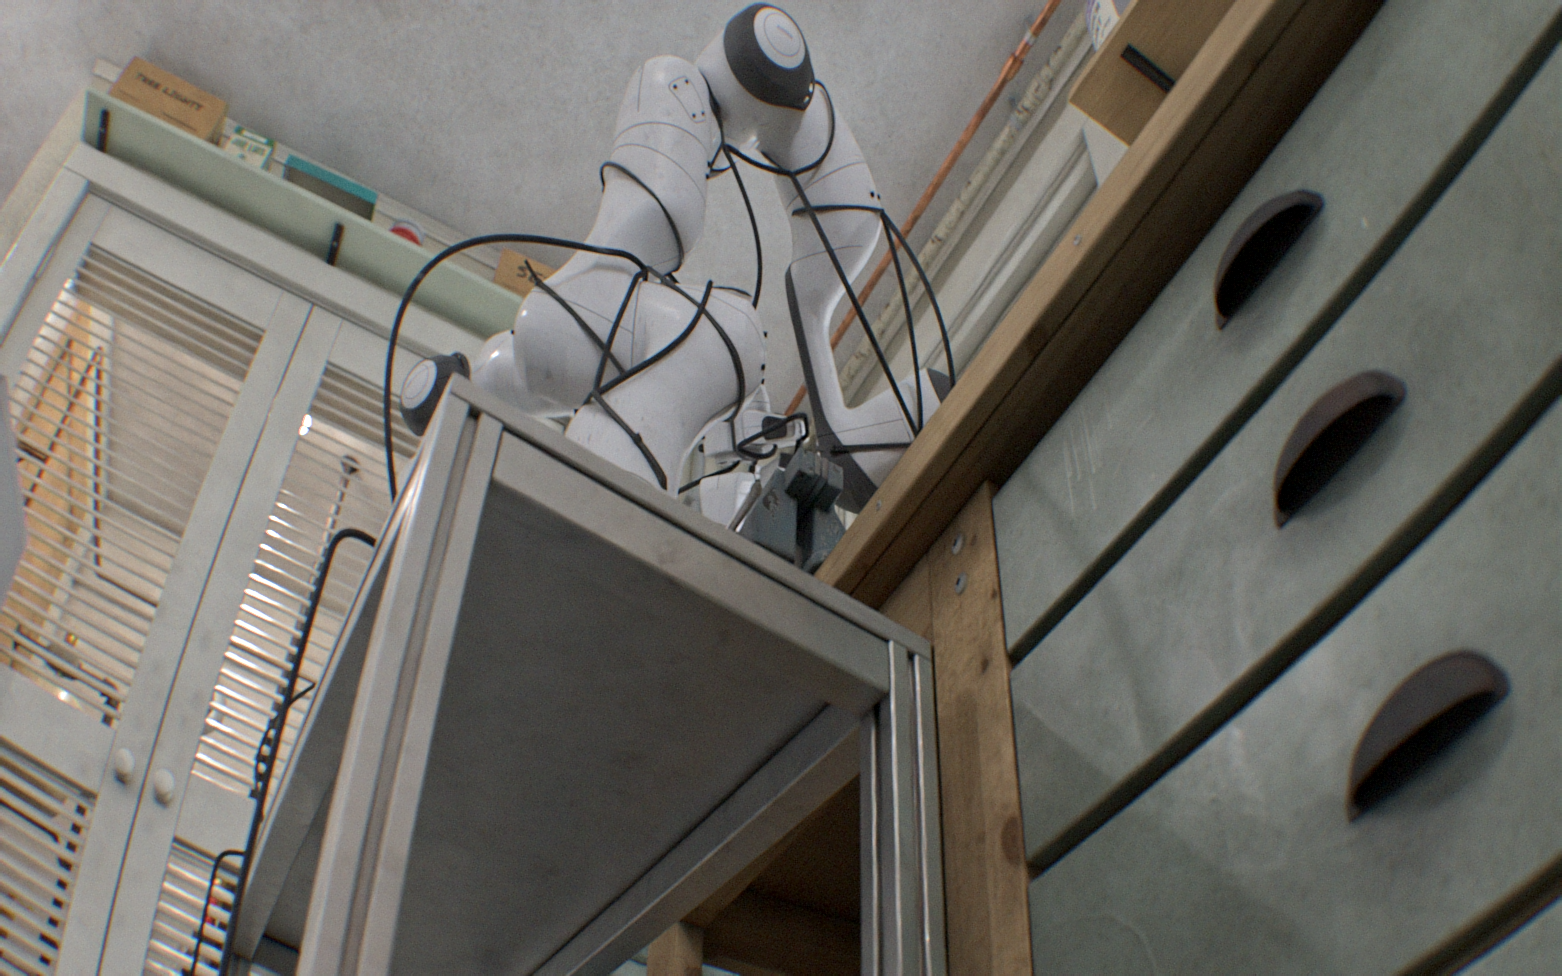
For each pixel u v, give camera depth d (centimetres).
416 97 238.0
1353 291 59.8
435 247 258.8
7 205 192.4
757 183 253.0
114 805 154.1
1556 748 38.6
